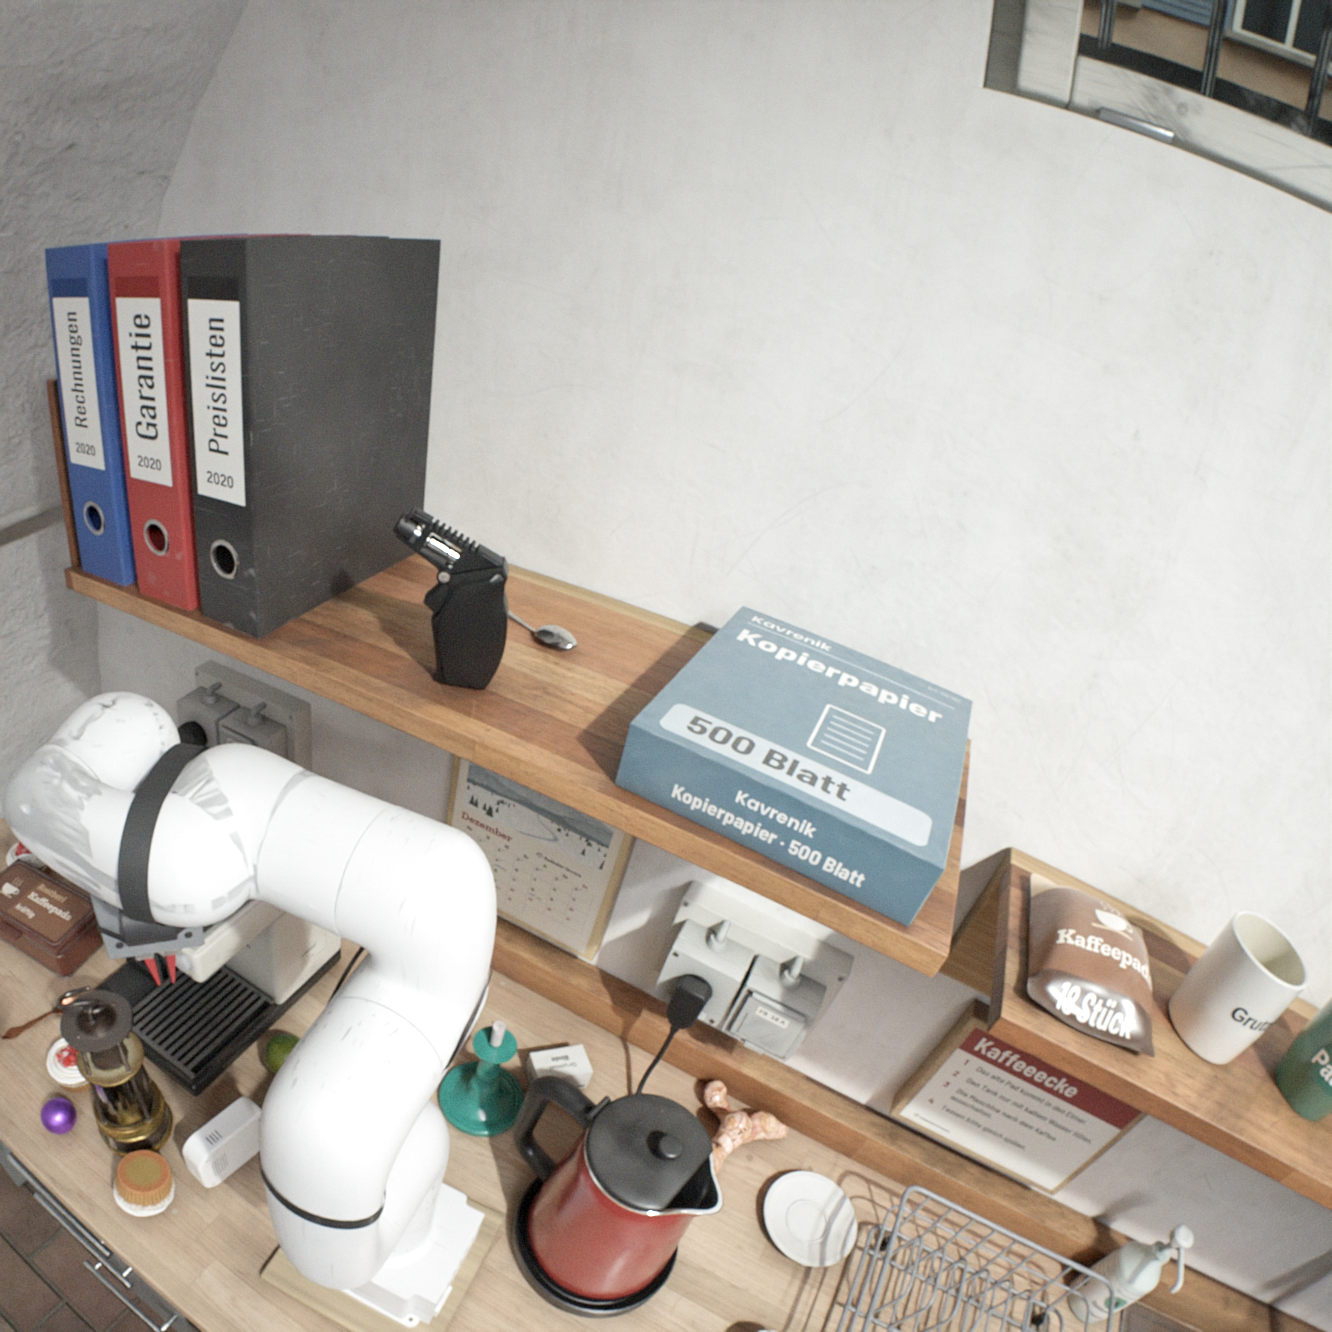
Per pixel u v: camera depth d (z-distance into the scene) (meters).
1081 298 0.389
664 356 0.610
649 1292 0.732
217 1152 0.797
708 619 0.713
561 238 0.602
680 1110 0.687
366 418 0.654
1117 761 0.526
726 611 0.698
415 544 0.554
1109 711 0.515
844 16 0.372
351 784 1.147
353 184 0.676
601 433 0.682
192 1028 0.941
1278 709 0.413
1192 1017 0.435
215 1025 0.965
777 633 0.613
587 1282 0.704
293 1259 0.515
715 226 0.525
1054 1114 0.668
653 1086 0.951
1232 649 0.424
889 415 0.525
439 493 0.819
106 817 0.428
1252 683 0.422
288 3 0.588
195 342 0.537
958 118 0.372
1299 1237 0.518
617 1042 1.002
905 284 0.465
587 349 0.646
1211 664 0.441
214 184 0.759
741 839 0.484
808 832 0.450
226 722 1.112
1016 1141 0.712
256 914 0.855
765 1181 0.845
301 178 0.701
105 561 0.739
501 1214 0.813
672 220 0.541
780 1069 0.905
